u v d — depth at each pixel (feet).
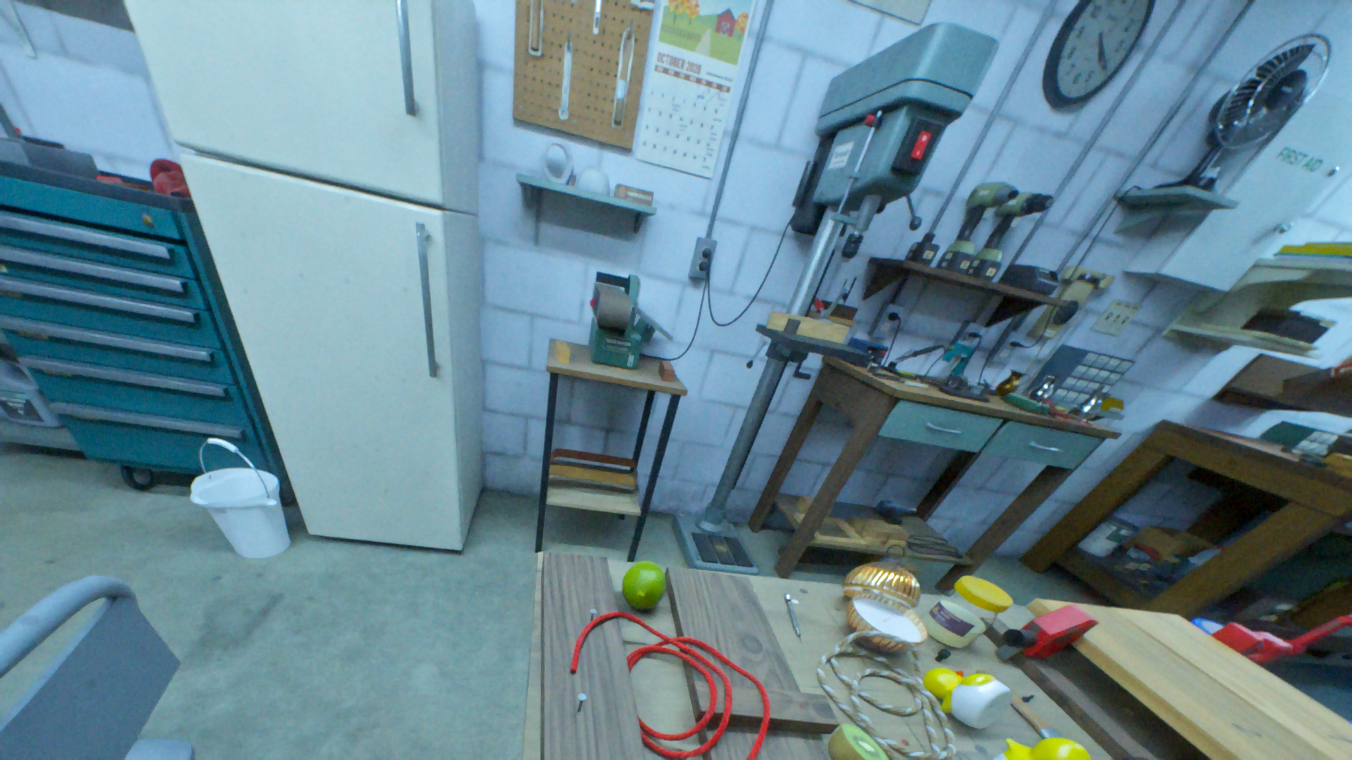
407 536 5.455
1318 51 4.426
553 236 5.102
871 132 3.677
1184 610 6.650
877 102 3.604
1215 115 4.552
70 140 4.387
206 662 3.942
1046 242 5.395
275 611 4.530
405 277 3.666
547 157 4.651
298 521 5.750
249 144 3.097
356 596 4.898
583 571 1.752
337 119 3.038
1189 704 1.609
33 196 3.561
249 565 4.972
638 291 4.916
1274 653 2.033
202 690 3.733
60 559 4.552
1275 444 7.128
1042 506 8.176
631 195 4.536
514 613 5.140
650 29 4.055
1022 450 5.432
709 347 6.004
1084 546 8.215
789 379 6.353
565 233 5.089
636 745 1.185
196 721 3.523
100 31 3.945
